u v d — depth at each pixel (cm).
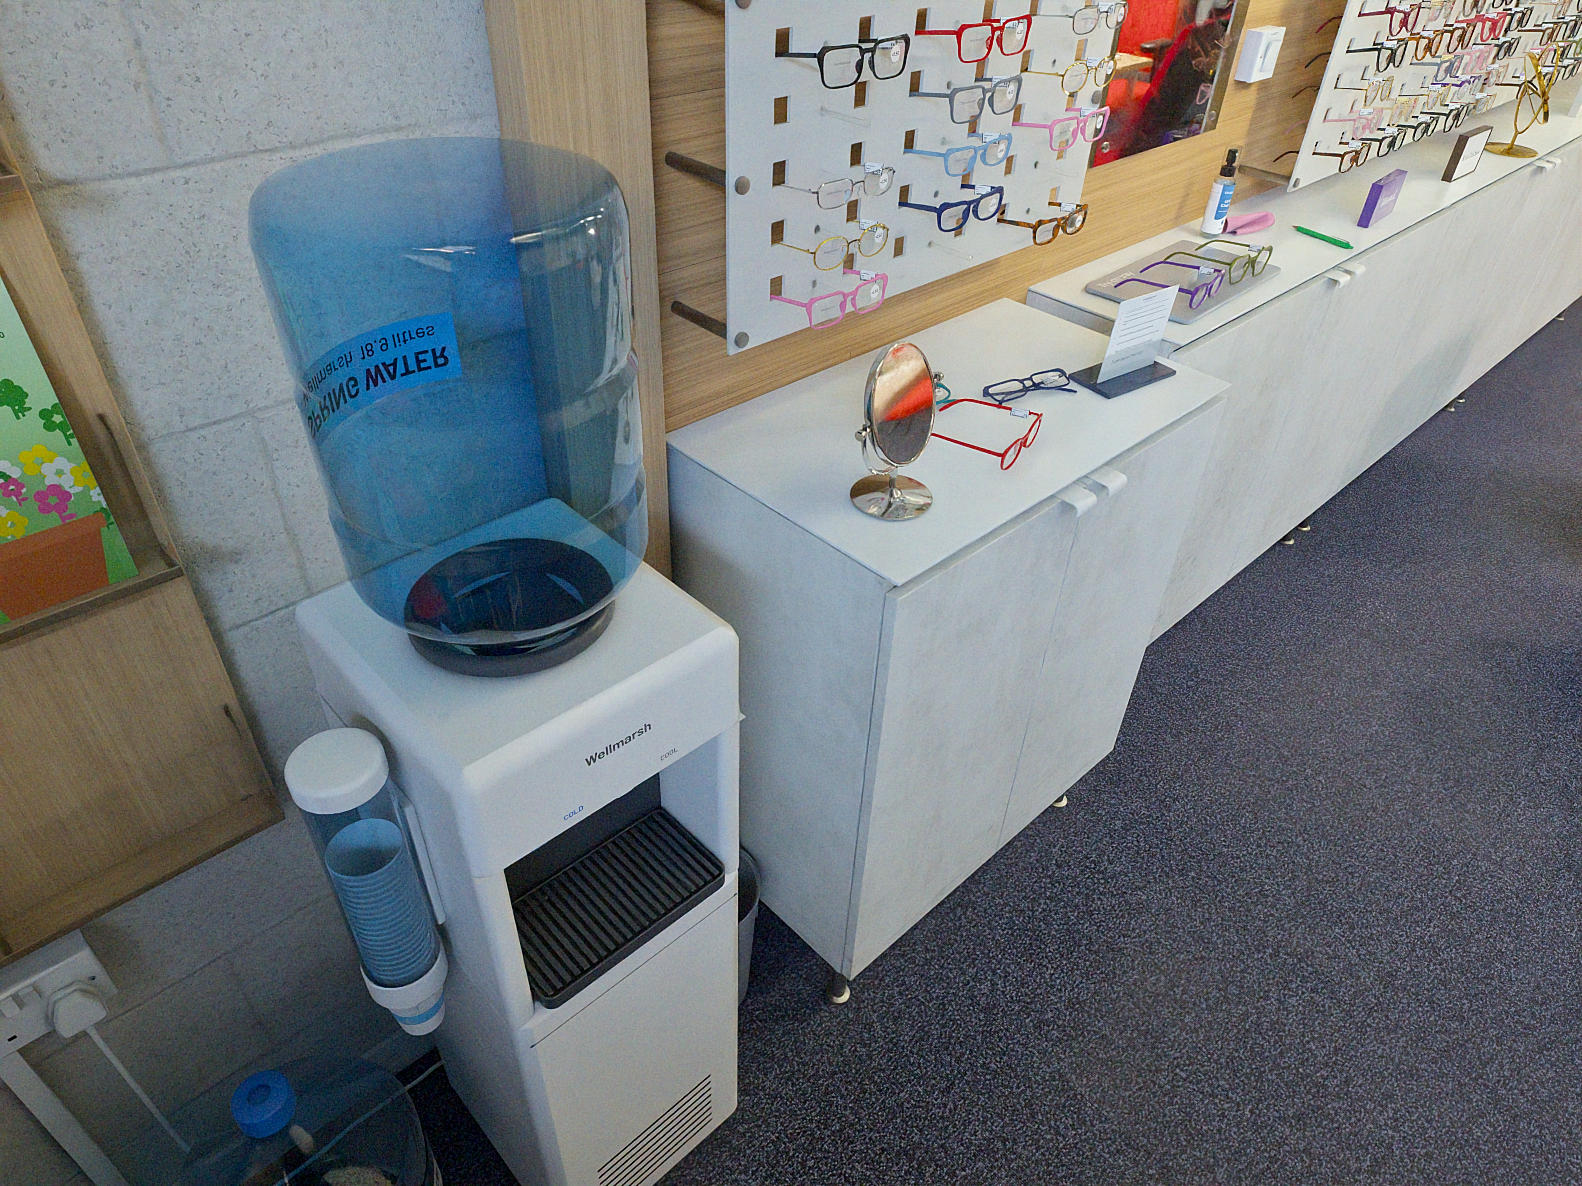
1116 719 193.3
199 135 85.7
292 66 88.0
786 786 149.4
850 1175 153.6
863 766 132.4
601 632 96.8
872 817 136.9
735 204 110.7
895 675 122.1
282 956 135.8
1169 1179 154.6
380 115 94.7
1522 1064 170.5
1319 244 202.3
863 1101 162.3
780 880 163.5
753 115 106.8
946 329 165.1
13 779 98.4
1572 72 287.2
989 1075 166.2
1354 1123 162.0
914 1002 175.8
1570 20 264.0
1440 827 209.6
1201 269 178.4
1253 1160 157.2
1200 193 208.1
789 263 120.5
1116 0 139.7
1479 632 259.5
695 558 141.7
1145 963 183.1
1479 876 200.3
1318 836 206.7
